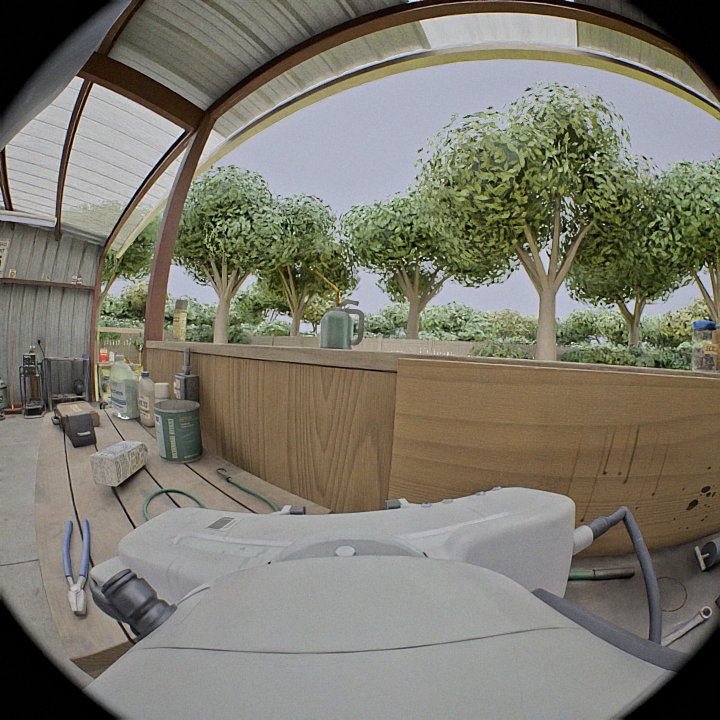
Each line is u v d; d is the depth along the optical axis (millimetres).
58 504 220
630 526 65
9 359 1415
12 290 1343
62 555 126
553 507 69
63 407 589
